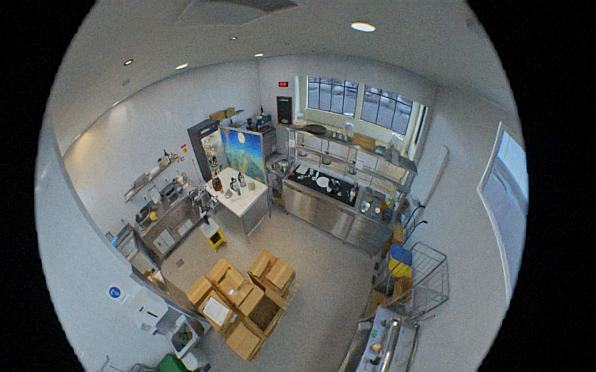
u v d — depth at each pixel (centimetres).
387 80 224.7
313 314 196.4
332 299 209.5
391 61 168.5
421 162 237.0
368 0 32.6
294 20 81.8
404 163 157.2
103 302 38.1
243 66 351.6
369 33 80.3
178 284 226.0
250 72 381.0
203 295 157.1
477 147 54.4
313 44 180.7
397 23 41.4
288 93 392.0
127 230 202.6
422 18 21.0
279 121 463.3
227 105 362.2
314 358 148.0
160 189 269.7
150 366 70.1
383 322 109.0
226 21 64.0
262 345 145.5
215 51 153.2
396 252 180.0
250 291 165.5
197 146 291.2
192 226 306.5
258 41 149.9
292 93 385.1
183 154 300.7
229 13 53.0
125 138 167.4
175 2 23.9
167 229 248.3
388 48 103.0
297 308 205.7
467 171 76.0
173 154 260.3
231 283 169.4
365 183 406.8
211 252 281.2
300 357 151.4
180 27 46.1
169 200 254.8
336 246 278.6
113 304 47.3
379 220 202.6
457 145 99.3
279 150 532.3
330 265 252.6
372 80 246.6
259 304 165.8
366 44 120.3
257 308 163.7
